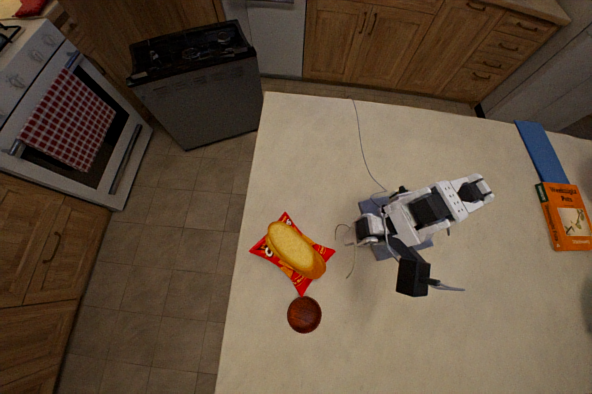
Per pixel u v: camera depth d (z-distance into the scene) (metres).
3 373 0.772
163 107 1.158
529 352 0.440
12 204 0.804
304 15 1.308
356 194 0.559
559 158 0.641
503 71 1.480
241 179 1.551
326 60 1.608
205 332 1.211
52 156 0.882
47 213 0.950
